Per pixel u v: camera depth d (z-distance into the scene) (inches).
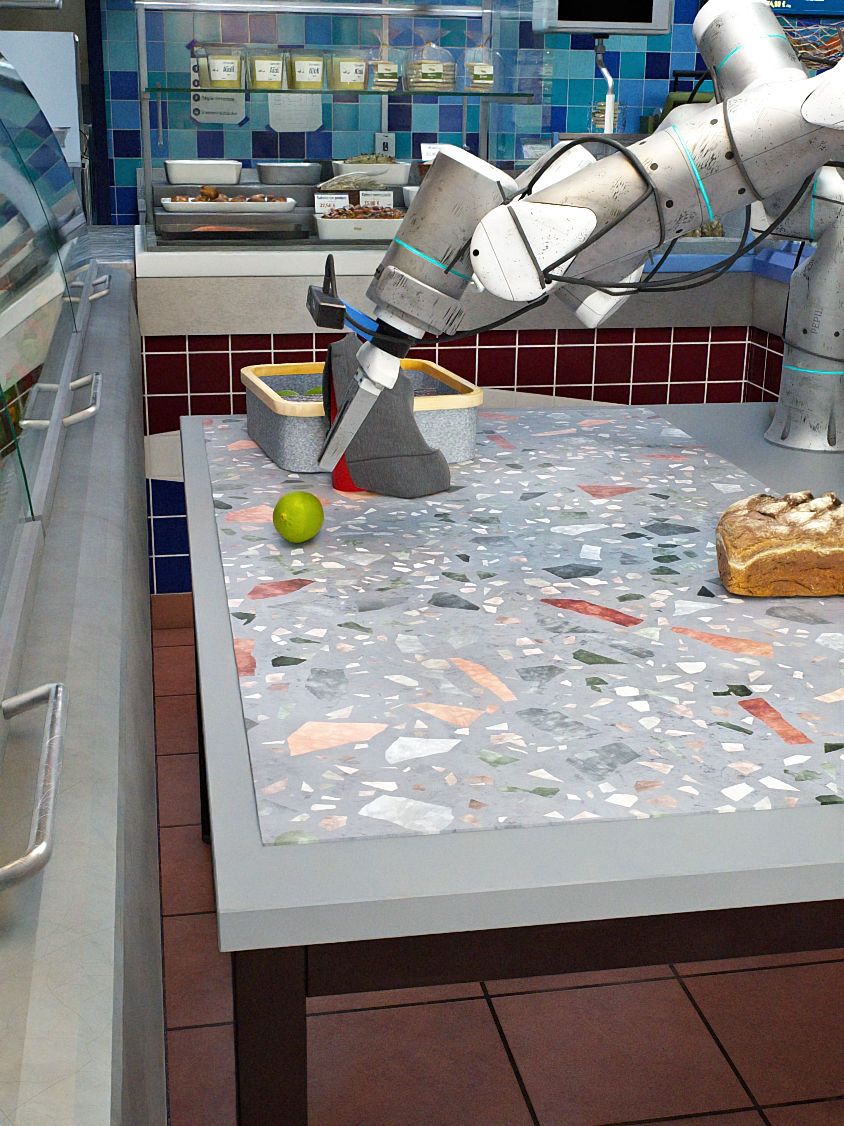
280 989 38.45
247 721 47.79
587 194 56.36
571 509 72.70
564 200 56.59
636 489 76.56
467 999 83.65
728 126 55.06
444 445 80.66
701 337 141.34
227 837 40.58
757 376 141.20
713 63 70.37
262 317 131.92
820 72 236.99
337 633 55.65
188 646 135.93
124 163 221.14
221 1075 76.90
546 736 47.00
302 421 77.70
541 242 56.34
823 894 40.08
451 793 43.09
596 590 60.89
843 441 85.45
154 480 135.60
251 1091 39.31
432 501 73.76
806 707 49.52
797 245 135.97
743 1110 74.82
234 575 62.11
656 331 140.27
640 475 79.38
